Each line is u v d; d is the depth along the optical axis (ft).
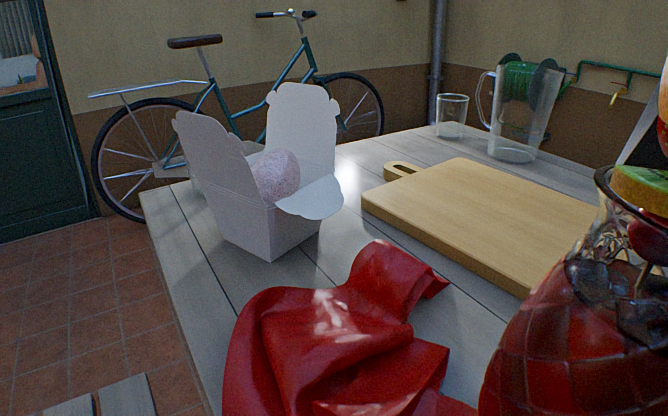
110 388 2.123
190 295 1.395
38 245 6.263
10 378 3.792
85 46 5.814
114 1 5.757
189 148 1.444
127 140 6.790
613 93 6.406
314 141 1.656
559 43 7.033
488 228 1.611
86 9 5.593
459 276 1.444
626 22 5.822
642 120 0.446
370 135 9.648
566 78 7.131
